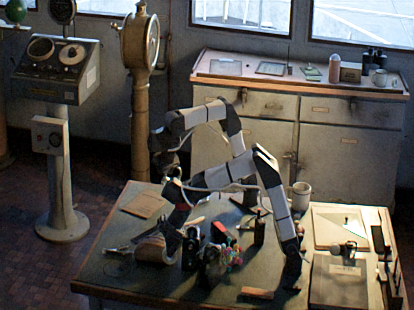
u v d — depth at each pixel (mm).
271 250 2192
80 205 4072
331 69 3891
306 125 3870
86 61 3550
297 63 4288
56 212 3689
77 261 3453
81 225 3774
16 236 3626
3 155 4505
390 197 3877
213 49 4518
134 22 3857
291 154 3904
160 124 4754
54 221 3689
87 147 4855
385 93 3762
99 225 3854
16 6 4230
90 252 2106
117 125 4809
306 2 4287
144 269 2037
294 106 3860
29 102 4891
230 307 1869
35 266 3356
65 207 3701
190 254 2030
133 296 1899
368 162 3856
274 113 3886
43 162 4627
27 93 3456
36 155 4729
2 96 4471
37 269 3331
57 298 3104
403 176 4280
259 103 3888
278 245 2225
